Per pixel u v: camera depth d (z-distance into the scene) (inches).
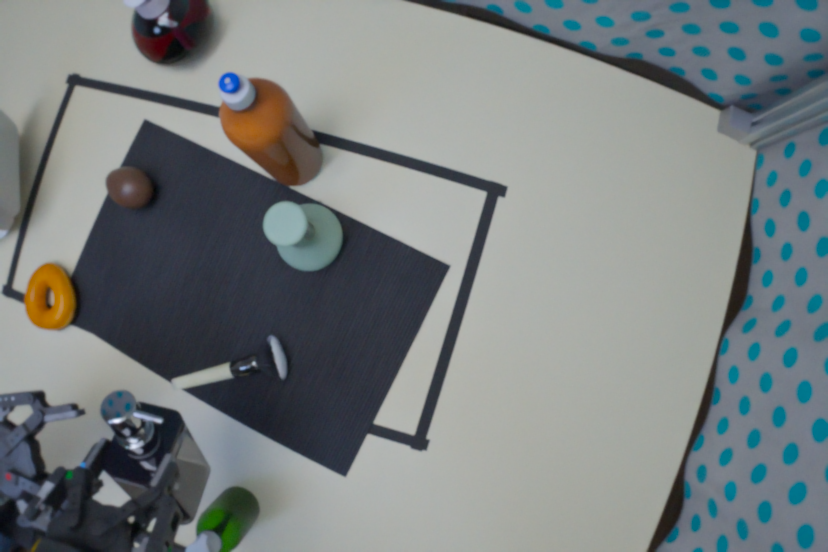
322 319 26.47
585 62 27.11
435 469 26.31
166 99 27.05
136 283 26.55
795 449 18.54
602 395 26.44
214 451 26.34
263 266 26.57
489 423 26.40
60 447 26.32
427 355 26.53
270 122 18.50
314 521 26.20
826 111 19.96
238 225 26.65
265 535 26.16
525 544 26.14
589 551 26.11
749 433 22.15
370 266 26.57
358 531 26.18
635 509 26.19
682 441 26.33
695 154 26.92
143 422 15.64
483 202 26.81
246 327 26.46
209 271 26.57
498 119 26.98
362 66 27.10
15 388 26.44
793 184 22.96
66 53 27.21
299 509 26.23
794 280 22.44
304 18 27.21
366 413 26.30
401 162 26.89
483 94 27.03
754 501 19.55
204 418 26.41
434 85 27.05
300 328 26.46
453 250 26.73
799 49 19.16
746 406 23.00
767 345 22.35
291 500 26.25
